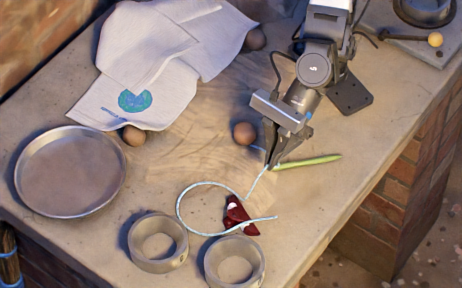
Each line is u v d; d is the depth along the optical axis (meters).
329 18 1.640
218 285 1.615
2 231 1.857
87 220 1.731
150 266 1.646
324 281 2.601
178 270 1.667
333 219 1.724
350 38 1.801
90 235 1.712
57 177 1.784
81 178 1.782
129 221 1.728
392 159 1.839
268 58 1.952
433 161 2.313
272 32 1.995
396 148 1.830
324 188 1.763
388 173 2.265
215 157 1.808
